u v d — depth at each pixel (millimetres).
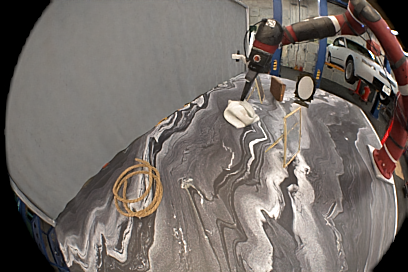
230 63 967
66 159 234
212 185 335
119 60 320
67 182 230
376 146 323
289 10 4007
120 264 138
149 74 455
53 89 146
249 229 235
